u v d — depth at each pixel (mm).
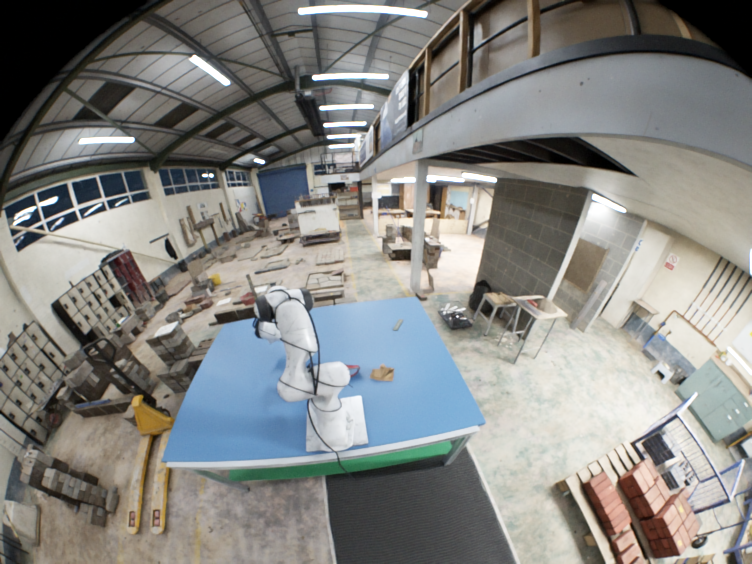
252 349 1342
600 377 2318
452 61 810
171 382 1845
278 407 1025
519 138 752
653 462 1233
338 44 1473
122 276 3019
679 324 2110
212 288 3995
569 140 808
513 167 1868
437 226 6004
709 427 1418
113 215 2341
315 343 688
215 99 2076
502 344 2730
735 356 1180
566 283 3128
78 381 1332
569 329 3079
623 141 367
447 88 1108
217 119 2845
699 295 1656
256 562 978
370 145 4467
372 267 4570
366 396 1097
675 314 2150
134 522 830
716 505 513
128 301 3185
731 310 1175
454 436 947
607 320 3355
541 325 3107
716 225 498
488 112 798
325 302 2068
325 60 2086
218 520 1142
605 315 3377
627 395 2087
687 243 1582
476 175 3294
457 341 2746
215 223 7782
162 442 1446
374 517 1323
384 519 1315
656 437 1301
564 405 2027
